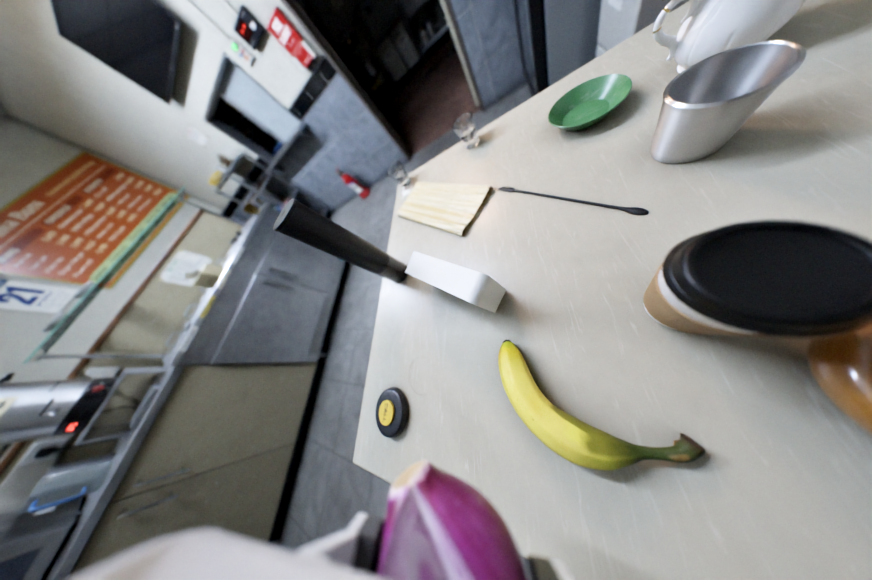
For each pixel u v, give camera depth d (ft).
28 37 4.639
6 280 5.762
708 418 0.475
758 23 0.617
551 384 0.665
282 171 8.046
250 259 4.405
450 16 4.220
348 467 3.655
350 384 4.488
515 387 0.624
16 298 5.824
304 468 4.277
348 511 3.319
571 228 0.830
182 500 3.004
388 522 0.282
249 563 0.183
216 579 0.167
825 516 0.368
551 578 0.244
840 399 0.351
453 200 1.311
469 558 0.232
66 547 2.418
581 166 0.916
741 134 0.644
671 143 0.662
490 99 5.601
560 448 0.517
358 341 4.930
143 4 4.001
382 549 0.268
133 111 6.096
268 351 4.207
